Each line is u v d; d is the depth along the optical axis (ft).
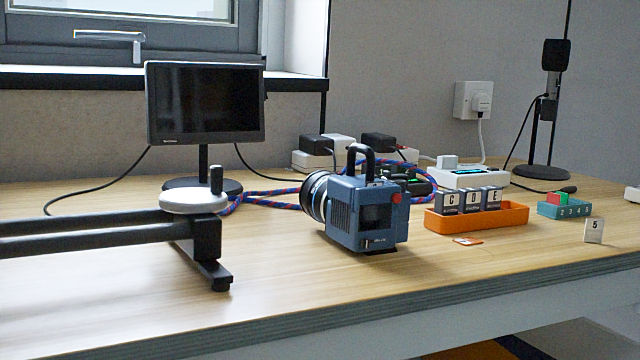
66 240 1.890
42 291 1.917
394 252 2.453
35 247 1.847
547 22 4.877
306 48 4.229
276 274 2.158
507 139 4.935
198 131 3.100
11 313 1.760
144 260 2.223
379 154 4.019
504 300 2.367
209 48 4.351
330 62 4.030
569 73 5.116
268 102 3.880
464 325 2.291
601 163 5.554
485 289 2.244
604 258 2.544
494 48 4.672
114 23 4.018
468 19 4.497
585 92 5.257
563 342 3.540
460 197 2.806
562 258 2.489
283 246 2.454
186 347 1.719
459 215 2.723
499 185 3.656
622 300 2.738
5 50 3.682
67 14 3.887
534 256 2.495
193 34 4.277
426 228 2.801
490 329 2.363
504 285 2.289
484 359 3.261
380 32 4.164
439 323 2.227
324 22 3.999
